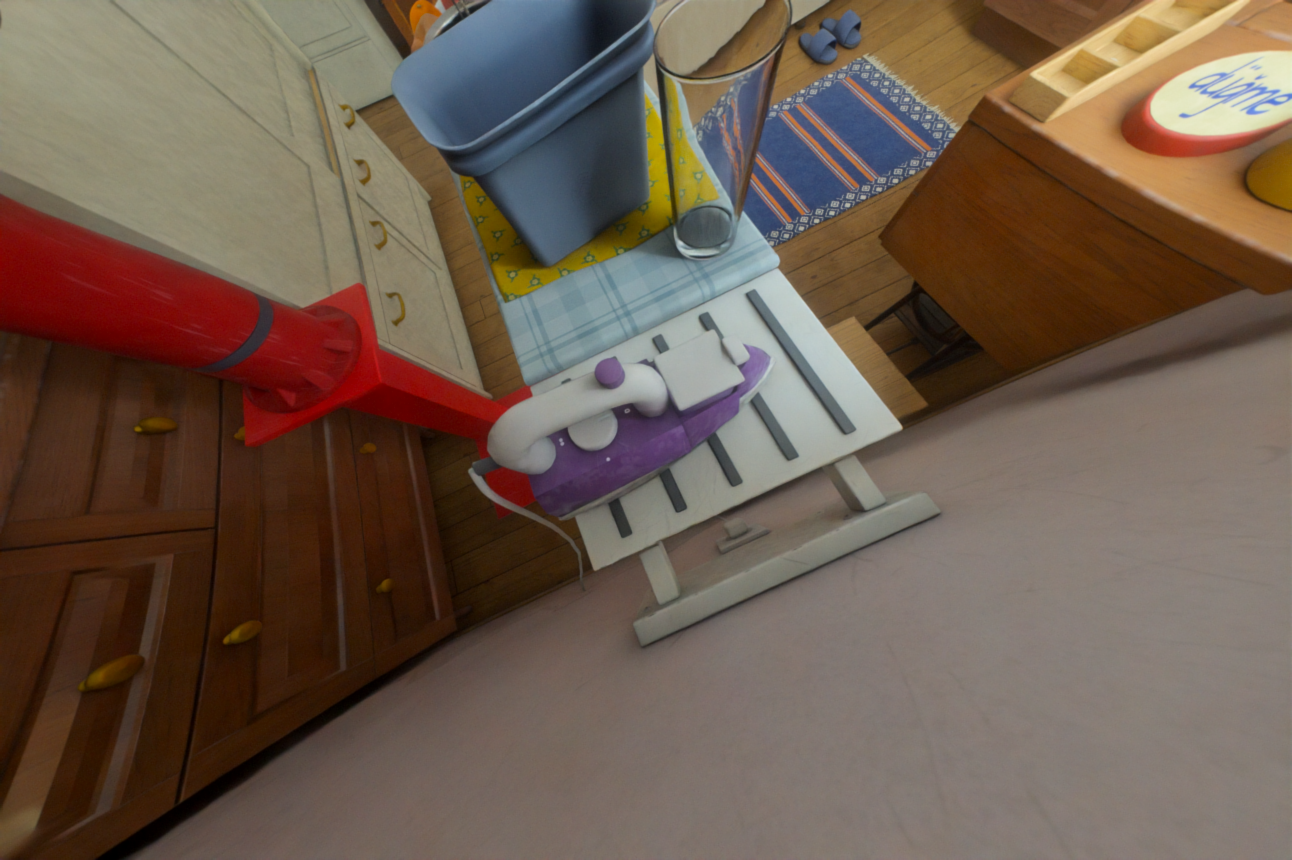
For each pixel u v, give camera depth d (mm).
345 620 713
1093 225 416
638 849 110
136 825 462
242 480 665
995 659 118
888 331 1142
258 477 688
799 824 95
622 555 271
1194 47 417
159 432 589
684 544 699
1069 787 83
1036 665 111
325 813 261
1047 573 148
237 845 301
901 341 1125
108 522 523
